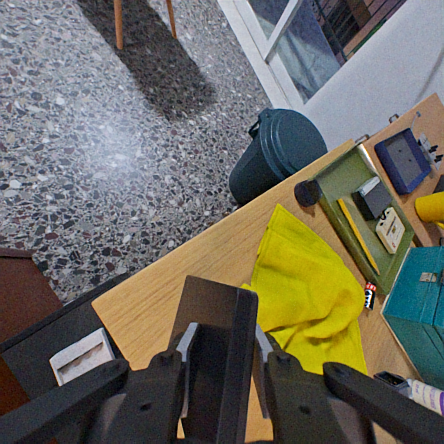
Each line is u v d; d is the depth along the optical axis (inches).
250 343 3.16
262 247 9.07
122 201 33.92
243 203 44.54
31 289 22.89
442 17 36.34
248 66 60.64
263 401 2.70
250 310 3.30
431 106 32.47
